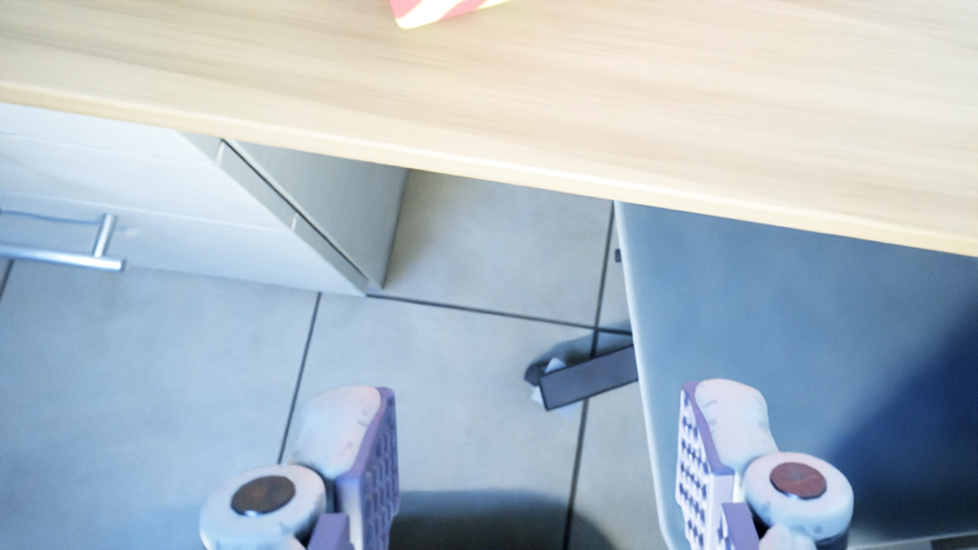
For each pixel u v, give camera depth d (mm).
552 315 1161
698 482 146
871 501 675
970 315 713
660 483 687
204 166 597
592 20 456
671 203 453
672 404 684
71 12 438
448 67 445
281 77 438
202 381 1114
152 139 553
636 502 1114
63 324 1120
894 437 687
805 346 698
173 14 441
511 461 1115
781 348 696
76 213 806
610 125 444
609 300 1171
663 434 684
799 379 692
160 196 698
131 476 1085
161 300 1133
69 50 434
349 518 135
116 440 1093
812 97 455
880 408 691
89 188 704
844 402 690
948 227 443
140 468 1088
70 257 778
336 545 122
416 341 1141
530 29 453
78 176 671
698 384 158
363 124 435
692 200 444
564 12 456
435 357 1138
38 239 967
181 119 435
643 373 707
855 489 676
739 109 450
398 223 1175
